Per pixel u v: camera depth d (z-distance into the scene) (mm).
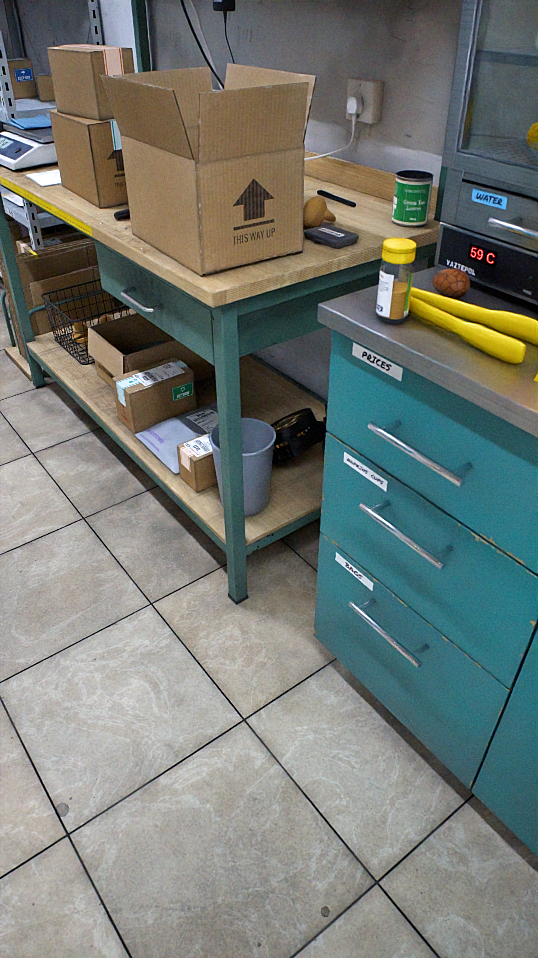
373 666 1265
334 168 1624
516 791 1040
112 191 1486
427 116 1381
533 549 822
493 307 943
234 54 1800
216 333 1191
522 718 961
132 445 1835
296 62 1625
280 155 1104
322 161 1648
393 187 1496
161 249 1244
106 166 1449
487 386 764
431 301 921
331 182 1651
